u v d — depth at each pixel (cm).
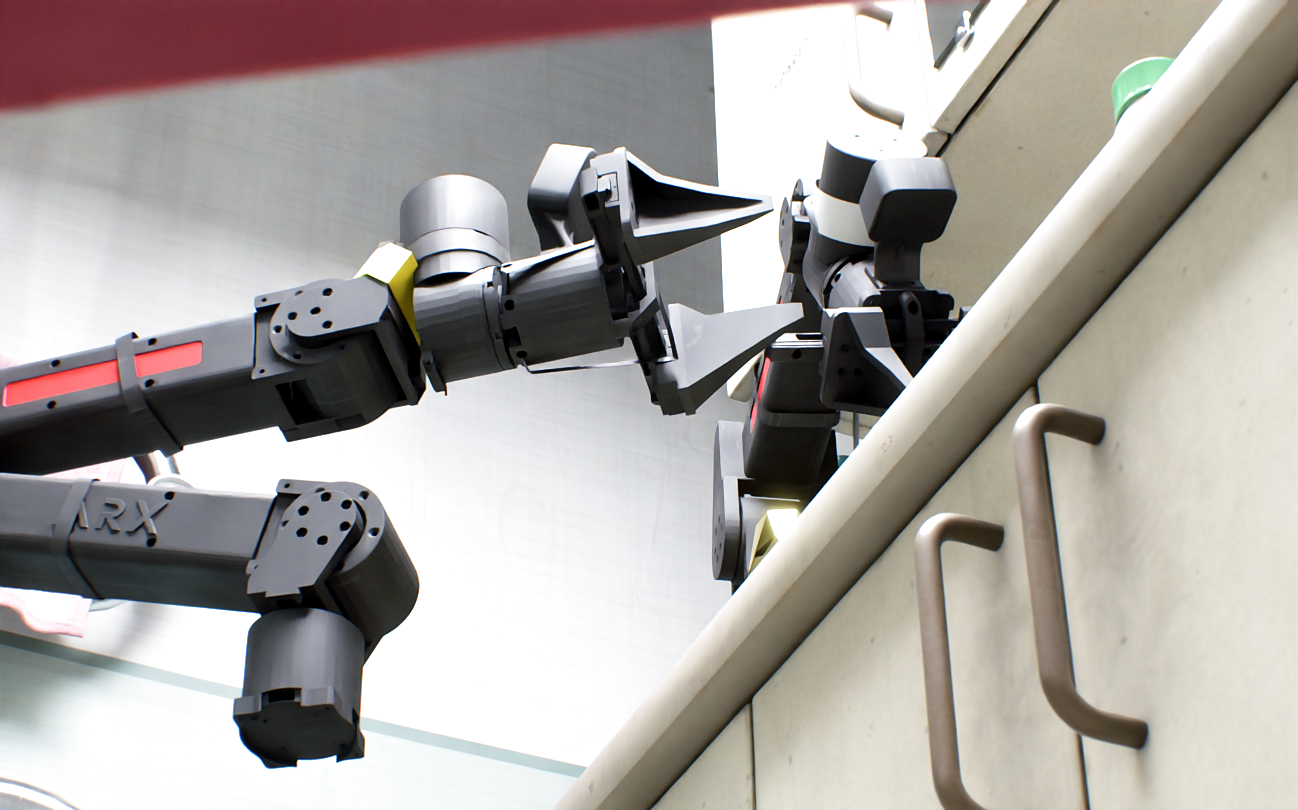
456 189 143.8
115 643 218.2
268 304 142.1
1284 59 85.9
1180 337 89.4
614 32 21.1
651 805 125.4
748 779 114.7
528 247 266.5
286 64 21.4
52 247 239.8
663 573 249.0
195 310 242.9
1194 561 85.0
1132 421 91.1
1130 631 87.7
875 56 174.1
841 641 109.3
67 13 22.2
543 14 21.3
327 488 132.9
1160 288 91.5
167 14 22.0
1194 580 84.7
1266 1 85.3
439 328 138.8
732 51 201.4
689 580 249.9
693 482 257.5
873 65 174.0
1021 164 165.1
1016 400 100.6
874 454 106.1
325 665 127.0
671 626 245.7
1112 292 95.5
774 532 132.9
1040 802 90.5
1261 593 80.8
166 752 214.2
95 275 240.1
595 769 127.3
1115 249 93.6
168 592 136.0
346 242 256.1
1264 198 86.3
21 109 21.6
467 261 140.5
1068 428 92.4
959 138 163.2
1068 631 92.3
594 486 251.7
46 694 212.3
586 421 256.1
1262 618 80.4
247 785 215.8
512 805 226.2
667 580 248.8
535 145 275.6
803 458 176.8
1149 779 84.2
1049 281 95.8
